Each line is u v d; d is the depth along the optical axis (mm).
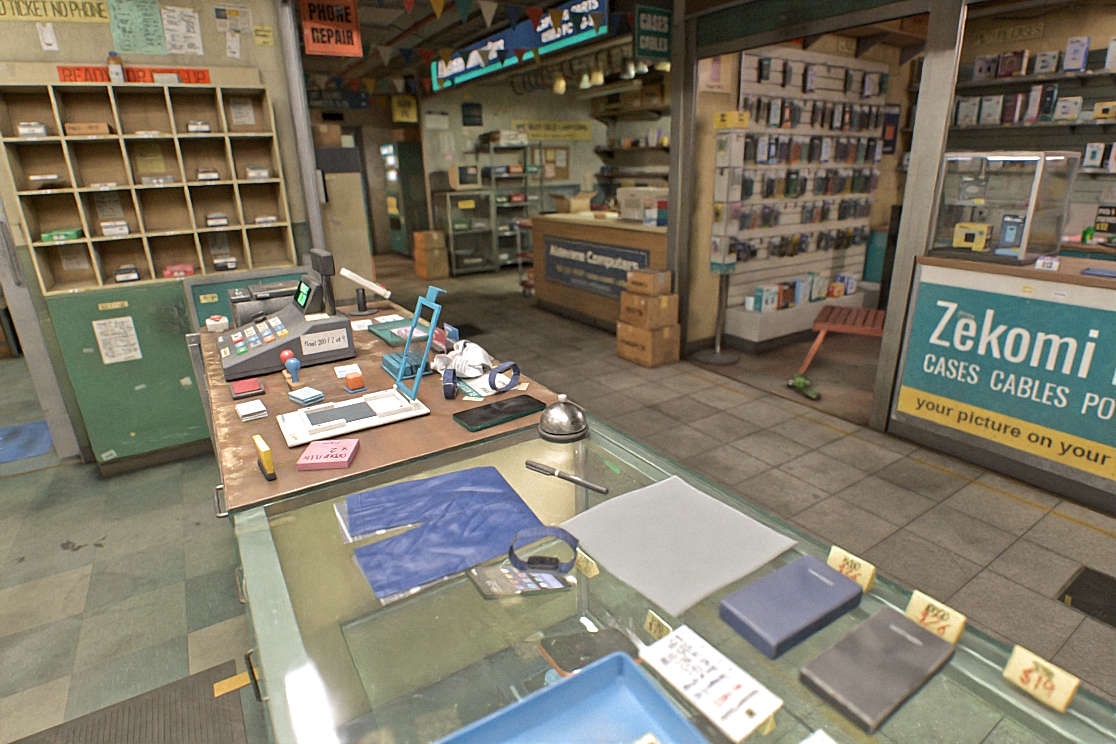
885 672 467
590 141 8741
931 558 2022
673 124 3769
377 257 9677
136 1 2488
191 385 2802
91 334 2524
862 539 2142
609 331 4958
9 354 4698
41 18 2330
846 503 2374
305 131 2945
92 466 2824
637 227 4315
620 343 4243
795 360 4120
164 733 1430
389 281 7499
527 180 8313
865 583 580
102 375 2587
